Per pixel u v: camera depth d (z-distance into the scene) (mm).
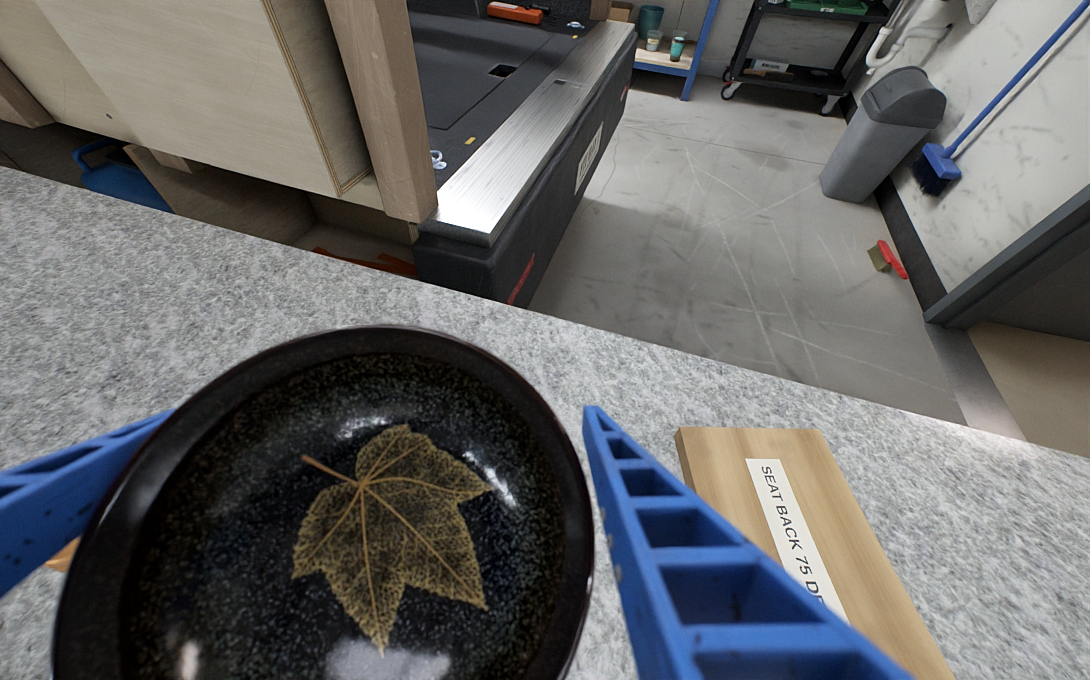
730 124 2648
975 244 1462
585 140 1064
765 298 1576
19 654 250
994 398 1330
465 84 1005
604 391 392
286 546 98
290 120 482
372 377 102
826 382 1330
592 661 260
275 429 97
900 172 2008
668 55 2829
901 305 1603
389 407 107
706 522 65
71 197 520
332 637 95
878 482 352
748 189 2118
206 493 89
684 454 340
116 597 75
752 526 303
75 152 941
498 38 1261
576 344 428
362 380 102
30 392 353
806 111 2866
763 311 1528
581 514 86
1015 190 1389
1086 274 1375
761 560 56
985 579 311
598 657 261
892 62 2442
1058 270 1385
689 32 3087
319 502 103
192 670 81
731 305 1537
